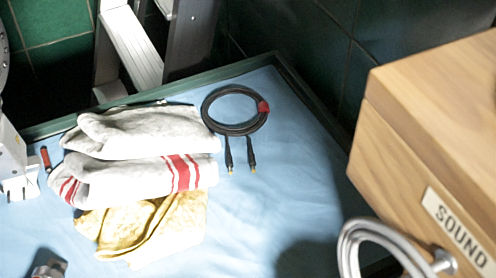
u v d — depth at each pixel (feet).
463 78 0.912
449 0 1.869
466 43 0.970
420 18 2.035
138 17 4.280
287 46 3.149
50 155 2.713
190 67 3.270
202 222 2.342
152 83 3.720
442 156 0.824
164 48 5.926
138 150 2.434
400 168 0.939
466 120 0.850
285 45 3.169
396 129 0.912
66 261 2.333
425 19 2.012
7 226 2.449
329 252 2.350
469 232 0.823
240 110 2.900
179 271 2.299
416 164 0.892
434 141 0.830
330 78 2.813
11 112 5.677
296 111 2.891
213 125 2.799
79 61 5.608
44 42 5.289
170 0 3.139
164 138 2.503
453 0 1.852
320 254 2.344
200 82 3.015
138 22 4.142
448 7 1.884
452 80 0.909
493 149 0.811
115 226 2.306
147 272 2.297
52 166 2.668
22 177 2.398
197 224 2.315
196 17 3.051
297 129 2.809
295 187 2.573
